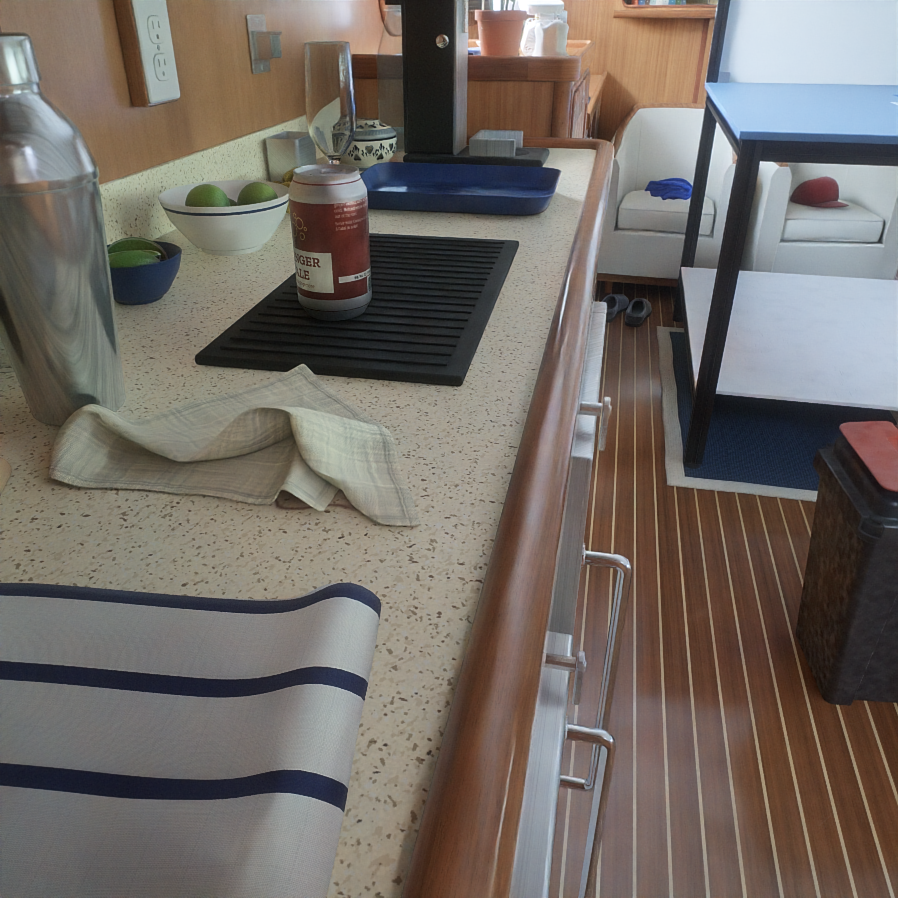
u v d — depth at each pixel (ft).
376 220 3.446
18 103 1.466
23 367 1.682
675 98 11.925
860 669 4.729
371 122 4.379
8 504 1.498
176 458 1.582
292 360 2.025
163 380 1.989
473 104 5.289
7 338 1.652
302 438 1.518
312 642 1.098
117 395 1.810
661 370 9.348
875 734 4.719
